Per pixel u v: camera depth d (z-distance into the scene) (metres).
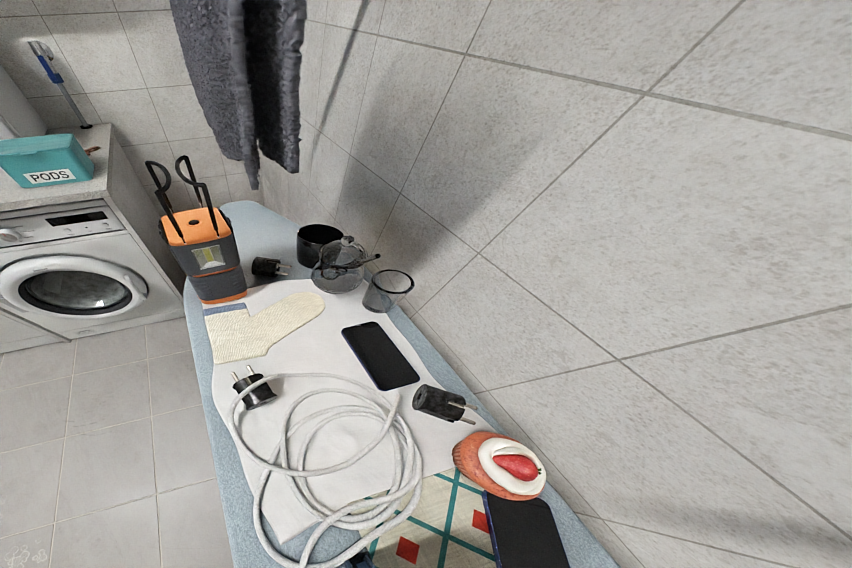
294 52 0.127
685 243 0.202
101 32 0.805
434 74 0.341
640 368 0.250
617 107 0.211
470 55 0.295
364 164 0.536
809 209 0.157
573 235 0.264
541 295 0.309
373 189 0.536
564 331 0.299
